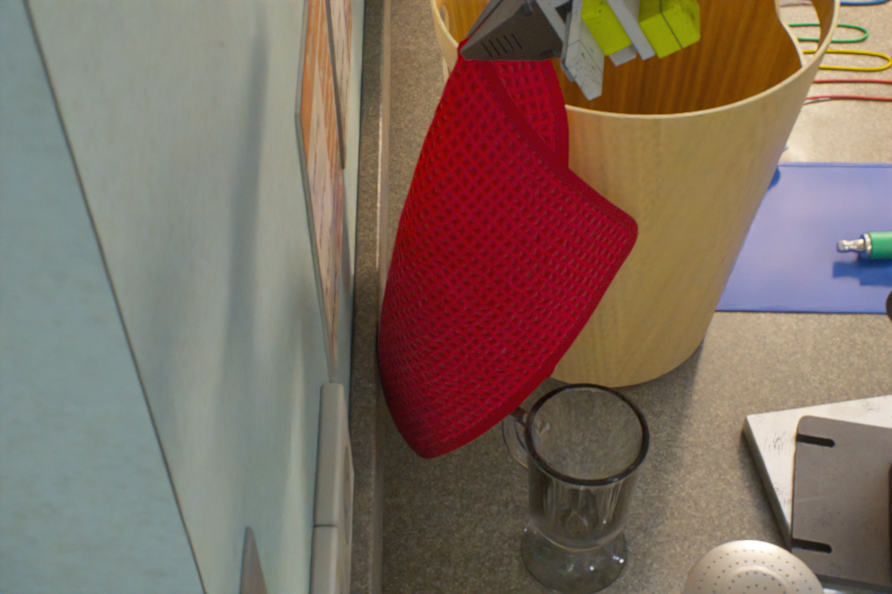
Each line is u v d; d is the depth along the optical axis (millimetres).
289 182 566
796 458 933
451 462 966
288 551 536
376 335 916
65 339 273
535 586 900
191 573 345
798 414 970
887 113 1205
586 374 993
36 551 336
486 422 849
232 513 399
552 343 816
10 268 256
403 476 958
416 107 1218
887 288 1067
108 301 264
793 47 895
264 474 470
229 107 410
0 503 319
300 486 584
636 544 920
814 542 891
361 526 816
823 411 971
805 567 713
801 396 1000
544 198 746
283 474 525
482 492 949
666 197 816
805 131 1191
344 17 877
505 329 798
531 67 712
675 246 863
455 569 909
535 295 787
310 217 639
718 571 709
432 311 797
